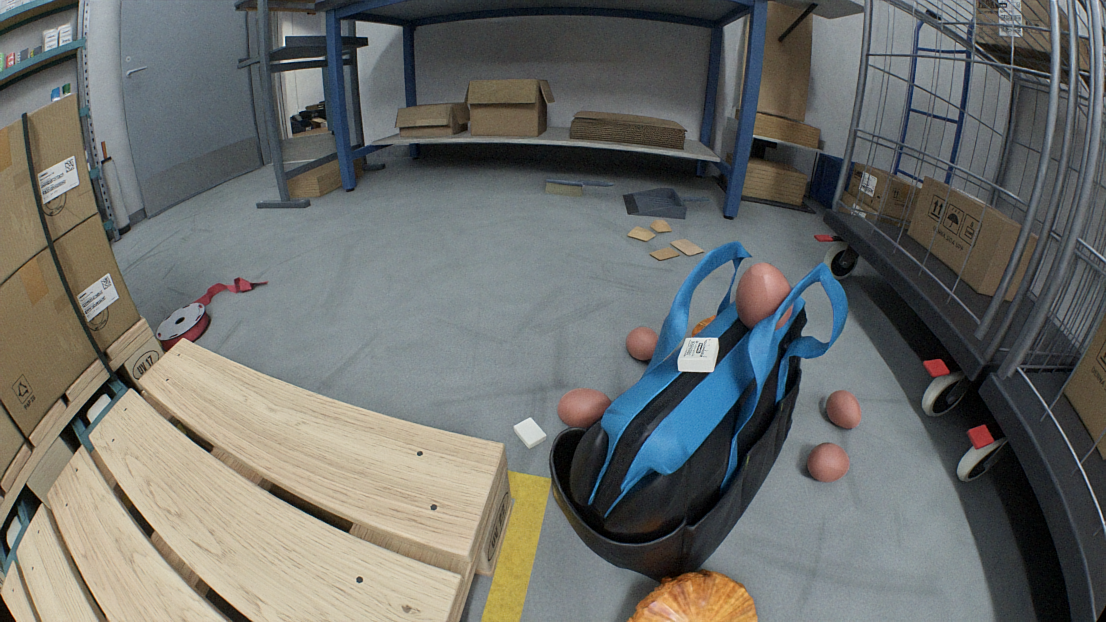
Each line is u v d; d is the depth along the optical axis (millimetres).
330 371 595
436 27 1750
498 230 1151
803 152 1761
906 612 206
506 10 1596
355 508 263
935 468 380
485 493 293
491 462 322
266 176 2049
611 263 981
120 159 1215
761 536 364
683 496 270
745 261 1028
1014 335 376
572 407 500
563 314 777
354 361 623
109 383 351
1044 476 139
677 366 310
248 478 279
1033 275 239
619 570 346
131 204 1393
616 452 266
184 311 647
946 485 344
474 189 1534
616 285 884
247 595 165
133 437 243
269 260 962
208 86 1653
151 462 229
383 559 228
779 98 1511
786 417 442
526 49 1769
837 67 1456
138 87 1094
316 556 216
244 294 793
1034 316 231
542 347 686
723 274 952
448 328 723
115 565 109
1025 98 430
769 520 381
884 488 381
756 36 968
